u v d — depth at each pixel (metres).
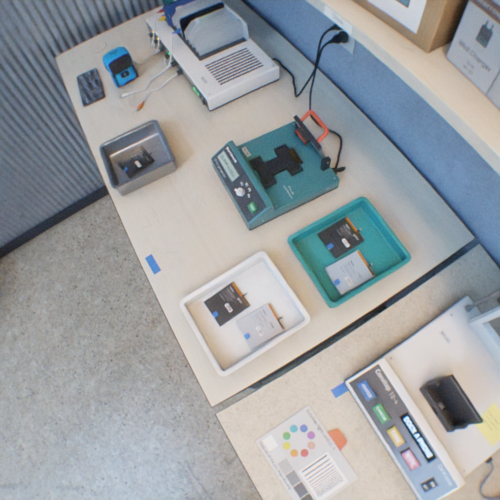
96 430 1.516
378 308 1.371
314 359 0.708
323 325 0.732
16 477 1.448
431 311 0.720
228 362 0.718
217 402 0.693
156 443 1.478
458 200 0.793
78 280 1.811
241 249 0.813
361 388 0.641
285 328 0.734
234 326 0.745
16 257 1.902
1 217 1.699
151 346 1.648
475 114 0.348
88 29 1.202
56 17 1.099
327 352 0.711
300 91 0.941
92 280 1.803
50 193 1.767
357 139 0.902
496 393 0.615
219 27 1.051
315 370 0.700
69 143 1.583
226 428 0.672
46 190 1.734
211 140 0.940
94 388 1.592
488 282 0.729
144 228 0.857
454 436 0.596
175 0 1.056
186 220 0.855
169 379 1.583
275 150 0.855
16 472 1.457
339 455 0.631
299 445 0.645
